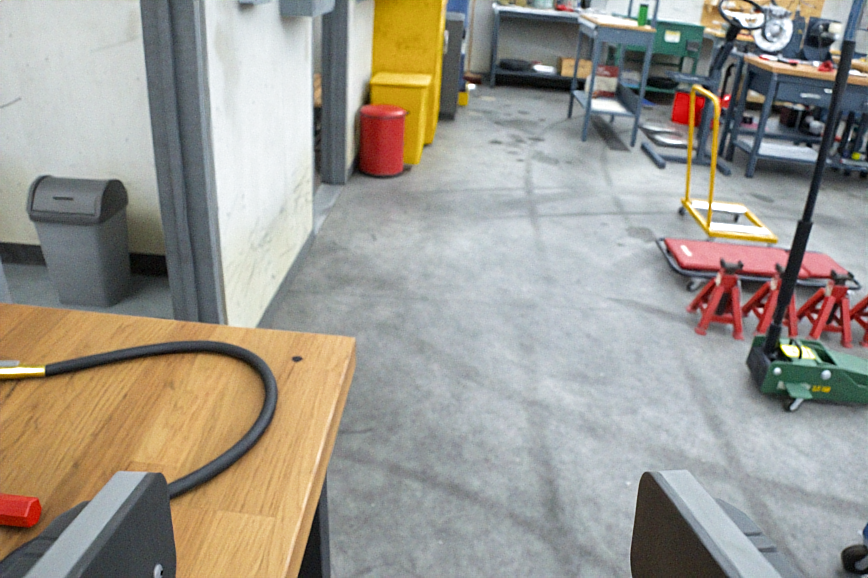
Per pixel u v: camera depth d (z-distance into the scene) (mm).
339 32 3400
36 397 556
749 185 4493
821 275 2890
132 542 86
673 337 2496
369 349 2282
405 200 3651
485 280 2826
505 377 2187
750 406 2114
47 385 573
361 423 1923
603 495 1716
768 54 5040
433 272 2860
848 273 2489
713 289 2582
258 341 670
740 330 2513
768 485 1773
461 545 1538
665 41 6617
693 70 6755
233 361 635
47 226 2222
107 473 484
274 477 499
